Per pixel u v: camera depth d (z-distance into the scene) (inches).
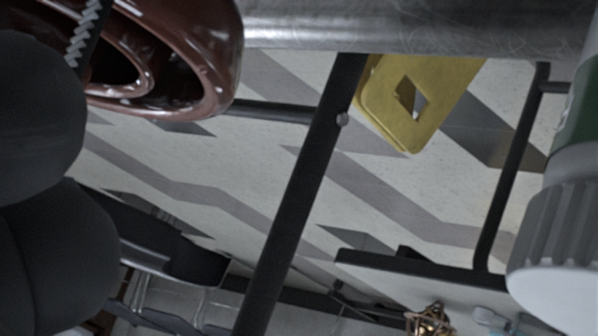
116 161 239.08
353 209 207.78
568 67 122.78
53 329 6.69
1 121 5.66
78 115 5.95
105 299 6.86
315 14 19.09
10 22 14.65
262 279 48.75
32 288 6.49
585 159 9.90
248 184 217.85
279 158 194.29
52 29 14.86
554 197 10.01
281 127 178.13
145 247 9.86
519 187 164.58
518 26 16.61
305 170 49.73
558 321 11.24
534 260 9.90
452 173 169.46
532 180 159.90
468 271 81.36
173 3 13.95
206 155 209.18
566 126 10.40
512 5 16.75
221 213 249.29
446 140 157.38
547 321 11.40
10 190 5.83
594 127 9.94
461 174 168.42
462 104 143.32
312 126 50.34
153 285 331.37
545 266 9.72
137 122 205.04
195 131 197.17
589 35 10.80
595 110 10.02
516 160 90.53
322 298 294.14
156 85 17.41
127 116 203.70
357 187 193.84
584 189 9.75
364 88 72.16
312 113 50.89
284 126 177.13
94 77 17.05
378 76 72.11
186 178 231.00
